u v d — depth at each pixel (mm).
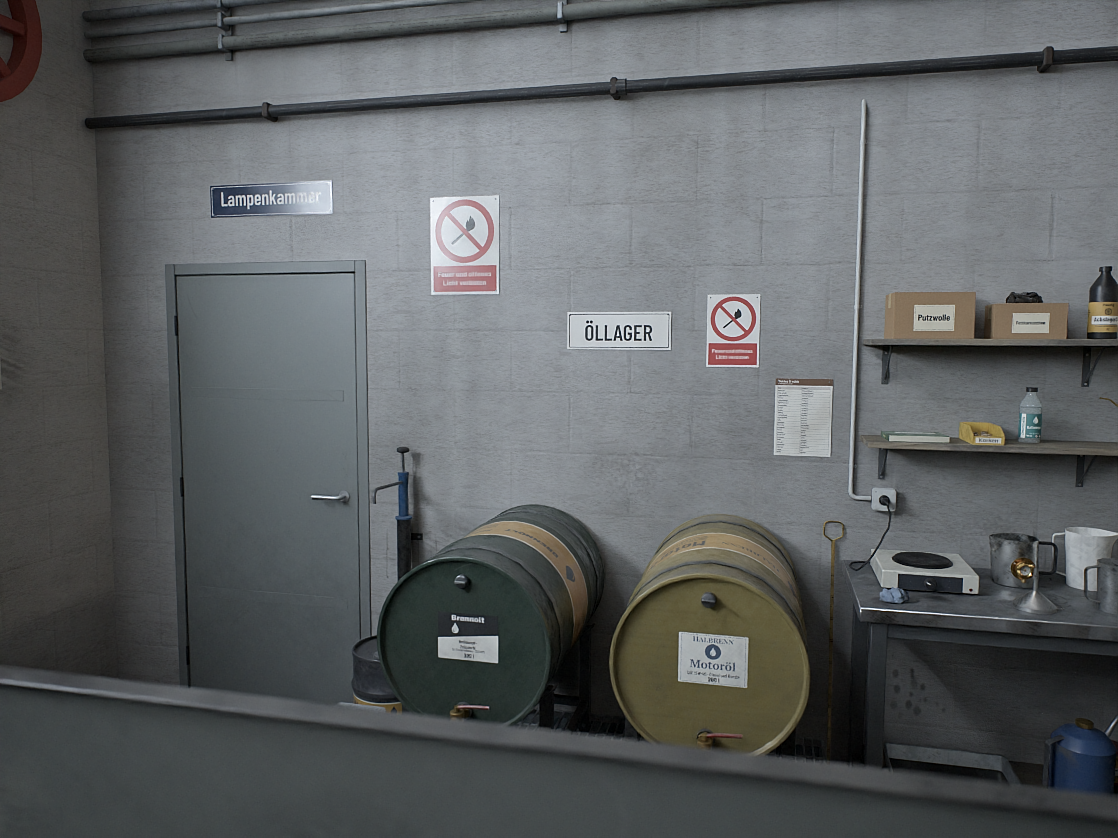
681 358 3253
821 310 3115
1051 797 847
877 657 2614
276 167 3595
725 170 3156
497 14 3241
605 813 953
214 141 3655
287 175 3585
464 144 3388
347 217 3536
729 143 3144
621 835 950
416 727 994
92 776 1121
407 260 3488
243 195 3639
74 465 3727
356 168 3508
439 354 3488
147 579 3927
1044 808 827
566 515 3362
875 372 3088
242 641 3831
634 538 3356
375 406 3577
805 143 3080
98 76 3766
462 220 3413
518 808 978
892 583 2748
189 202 3709
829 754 3130
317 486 3674
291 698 3795
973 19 2917
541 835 974
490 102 3348
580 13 3171
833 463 3150
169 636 3924
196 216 3706
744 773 895
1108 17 2820
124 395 3873
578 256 3315
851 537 3157
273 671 3805
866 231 3056
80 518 3768
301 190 3571
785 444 3183
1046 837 843
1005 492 3017
